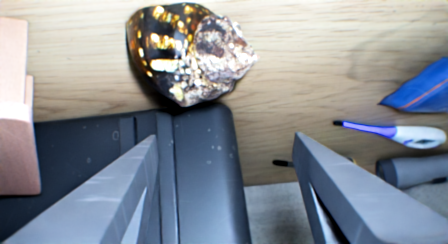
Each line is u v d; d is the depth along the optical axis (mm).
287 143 383
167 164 256
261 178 516
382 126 359
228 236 245
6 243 79
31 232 82
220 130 267
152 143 123
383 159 475
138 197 109
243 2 179
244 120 316
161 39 172
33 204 261
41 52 203
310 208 120
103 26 187
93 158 267
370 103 305
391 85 277
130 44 180
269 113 307
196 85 180
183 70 175
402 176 453
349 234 94
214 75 176
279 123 329
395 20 202
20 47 173
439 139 370
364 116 331
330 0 183
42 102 256
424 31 215
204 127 268
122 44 202
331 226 112
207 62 172
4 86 166
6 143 156
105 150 268
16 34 174
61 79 230
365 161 477
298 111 308
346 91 280
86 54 208
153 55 175
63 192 261
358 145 410
